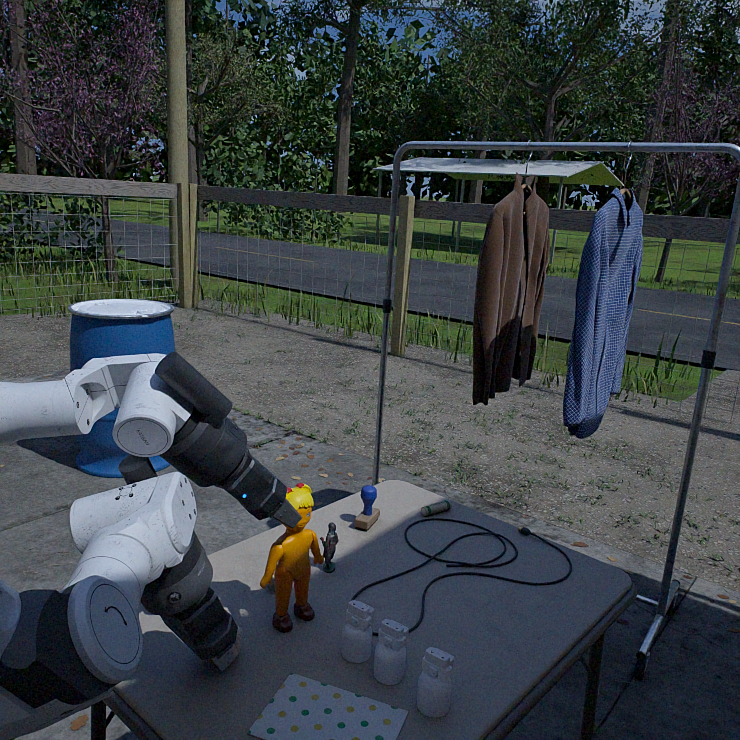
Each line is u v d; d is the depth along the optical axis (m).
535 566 1.172
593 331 1.923
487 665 0.917
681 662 2.073
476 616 1.022
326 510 1.330
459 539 1.249
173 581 0.754
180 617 0.789
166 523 0.675
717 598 2.428
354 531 1.254
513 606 1.053
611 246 2.006
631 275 2.192
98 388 0.816
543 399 4.757
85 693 0.446
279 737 0.774
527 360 2.411
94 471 3.099
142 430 0.745
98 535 0.654
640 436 4.106
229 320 6.856
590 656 1.190
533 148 2.114
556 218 4.782
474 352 2.106
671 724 1.822
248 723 0.794
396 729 0.795
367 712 0.818
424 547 1.212
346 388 4.732
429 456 3.583
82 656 0.457
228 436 0.826
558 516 2.987
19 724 0.472
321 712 0.814
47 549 2.478
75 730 1.683
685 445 3.998
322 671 0.886
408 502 1.386
